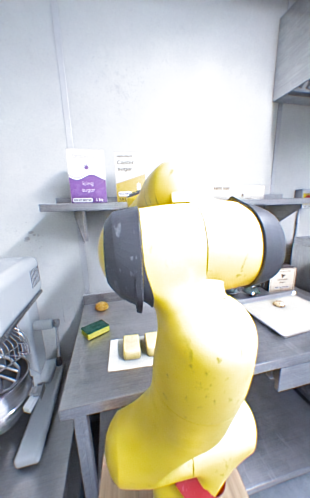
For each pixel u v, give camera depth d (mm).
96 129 1023
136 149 1086
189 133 1132
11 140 952
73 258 1134
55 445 774
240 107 1166
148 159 1112
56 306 1171
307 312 1006
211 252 197
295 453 1026
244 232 206
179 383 184
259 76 1152
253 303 1113
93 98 991
